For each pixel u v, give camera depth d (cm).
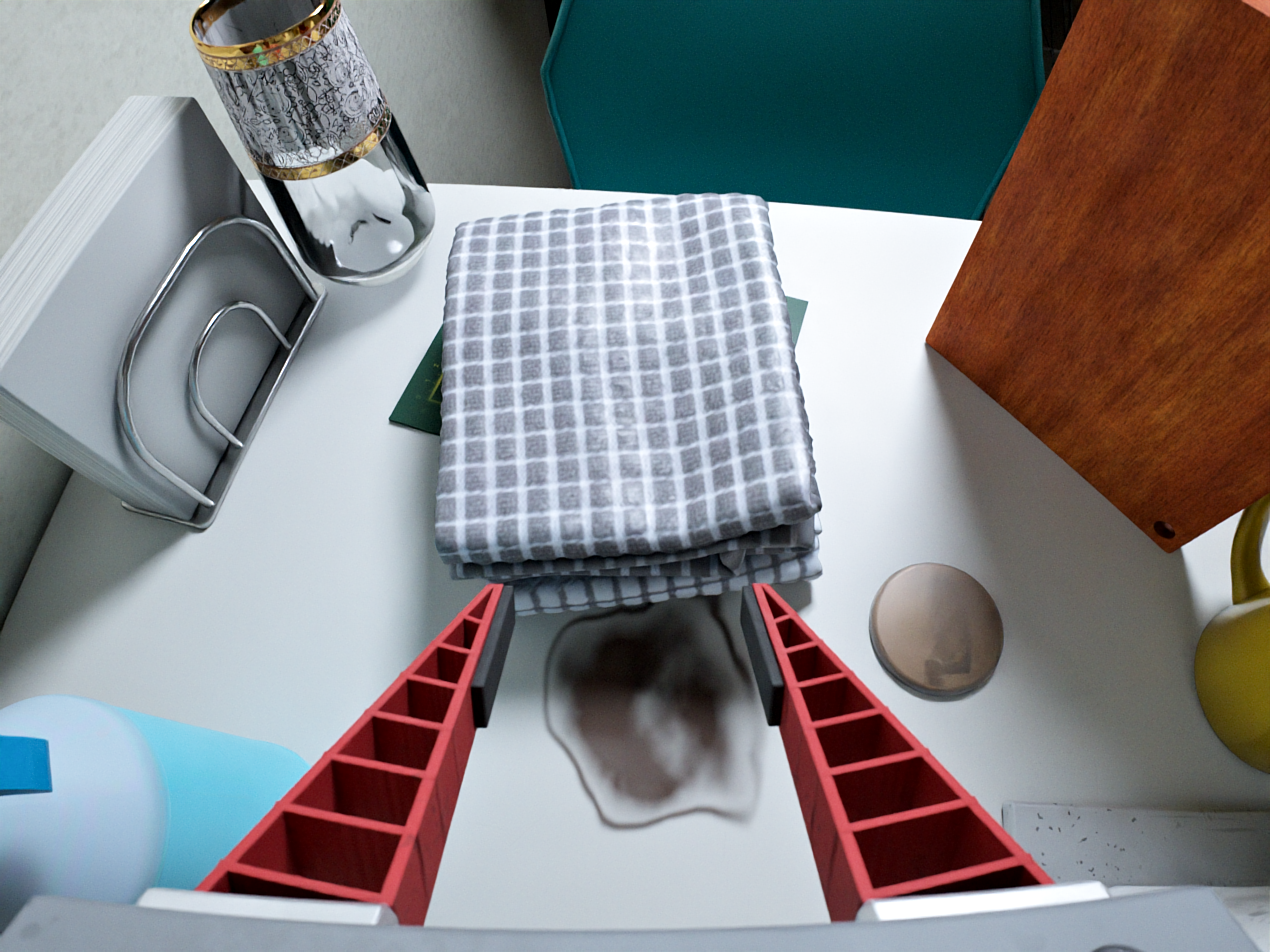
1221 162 19.6
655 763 27.8
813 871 25.8
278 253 35.3
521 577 28.0
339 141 30.3
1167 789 26.2
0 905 13.8
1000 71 55.3
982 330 32.5
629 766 27.8
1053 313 28.5
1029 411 32.9
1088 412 30.0
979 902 6.7
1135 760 26.8
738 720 28.4
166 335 29.5
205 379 32.4
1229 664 25.6
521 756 28.2
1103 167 23.0
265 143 29.5
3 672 30.3
